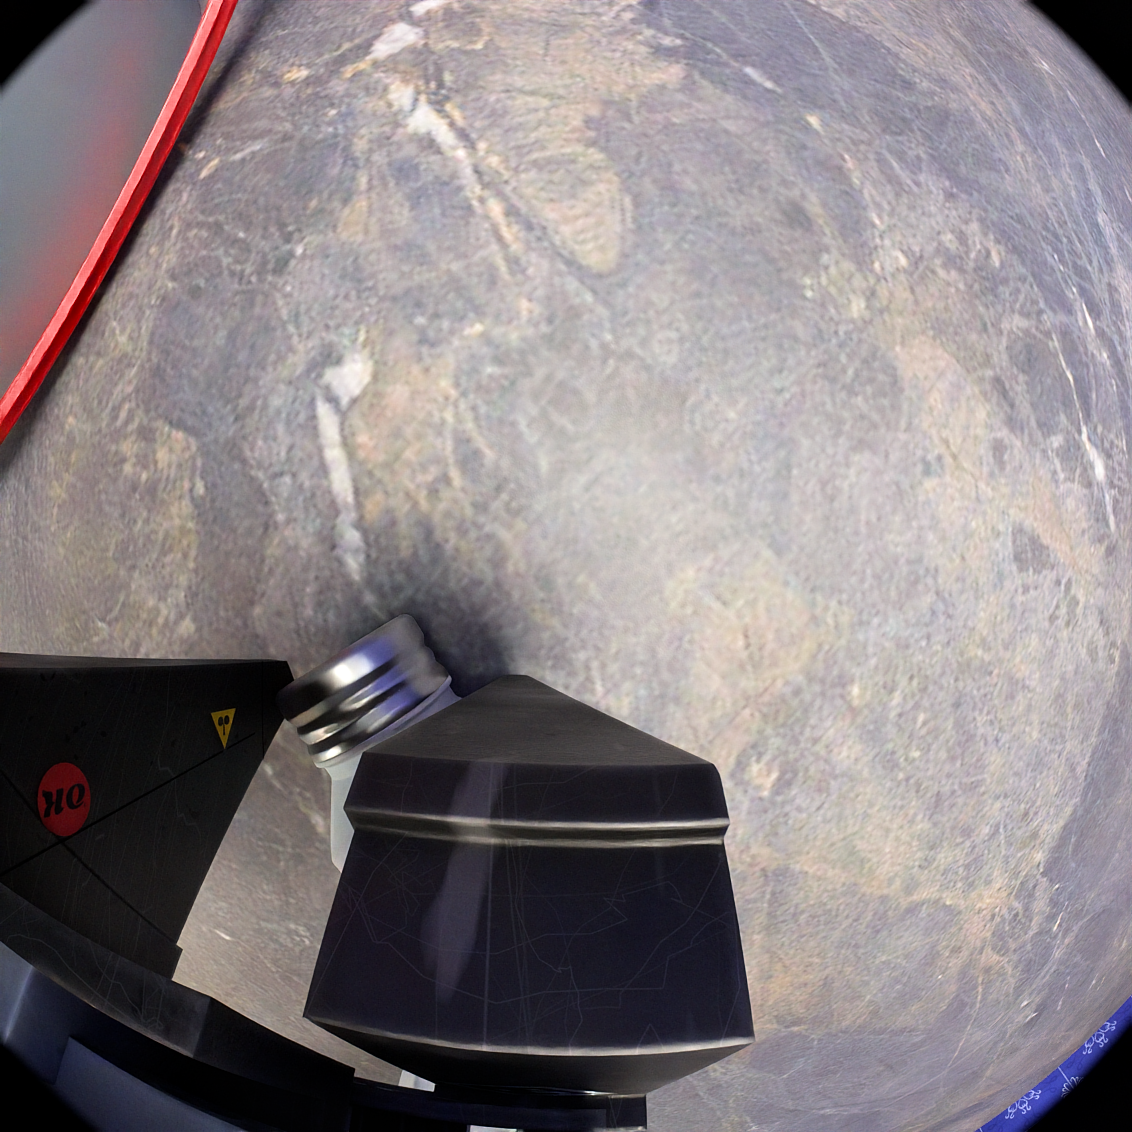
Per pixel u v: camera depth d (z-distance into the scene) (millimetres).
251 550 140
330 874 156
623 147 123
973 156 117
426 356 132
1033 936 167
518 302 130
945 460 134
